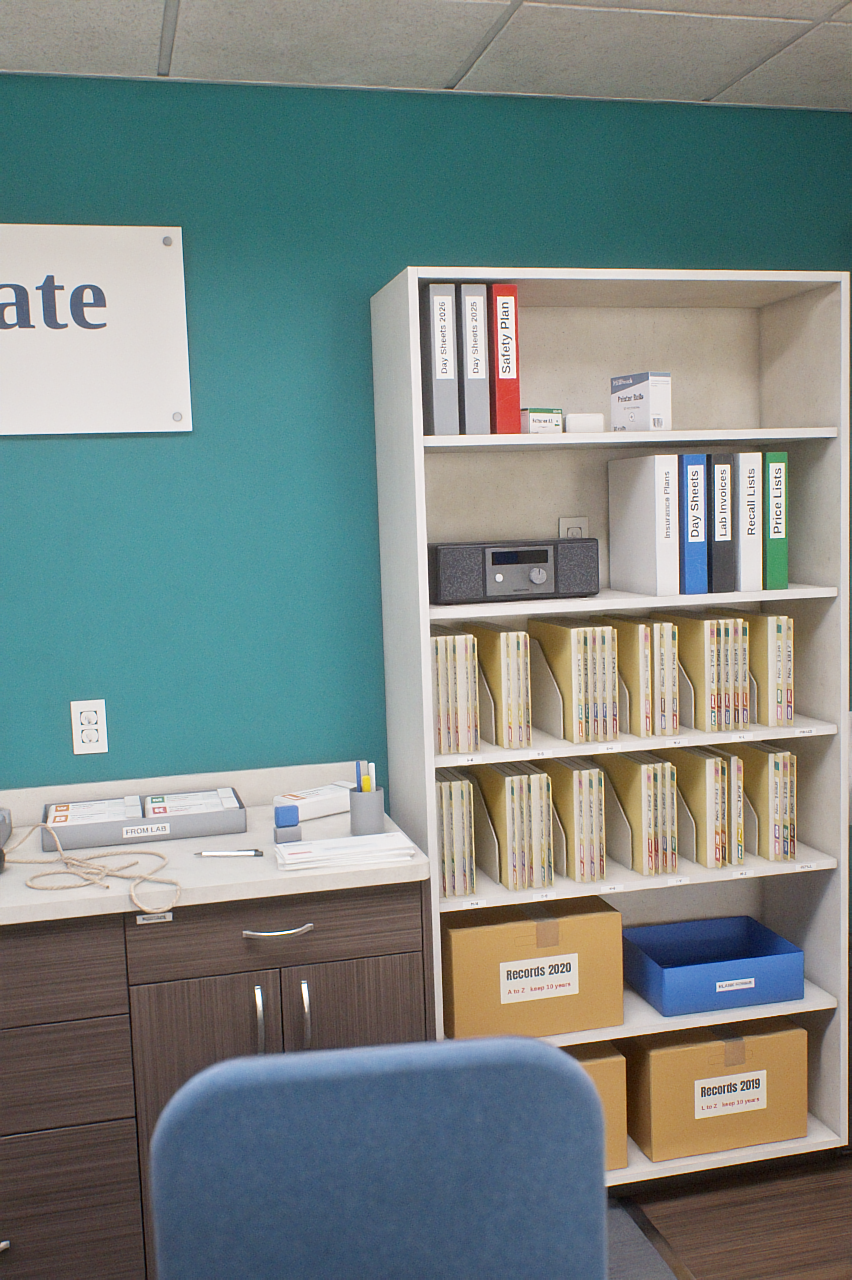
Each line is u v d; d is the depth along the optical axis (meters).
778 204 2.978
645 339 2.916
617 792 2.828
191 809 2.565
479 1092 1.216
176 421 2.674
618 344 2.902
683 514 2.644
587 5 2.323
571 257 2.869
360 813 2.486
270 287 2.715
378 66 2.588
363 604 2.832
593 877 2.670
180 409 2.673
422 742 2.538
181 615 2.738
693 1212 2.749
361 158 2.735
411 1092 1.208
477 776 2.823
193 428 2.705
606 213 2.879
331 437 2.778
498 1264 1.237
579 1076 1.226
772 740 3.037
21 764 2.688
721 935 3.065
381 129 2.739
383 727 2.871
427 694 2.514
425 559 2.486
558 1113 1.223
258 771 2.790
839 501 2.698
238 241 2.690
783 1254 2.585
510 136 2.809
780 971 2.807
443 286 2.462
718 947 3.066
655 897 3.062
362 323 2.770
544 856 2.631
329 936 2.285
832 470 2.717
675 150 2.904
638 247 2.905
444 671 2.567
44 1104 2.191
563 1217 1.238
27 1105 2.184
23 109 2.563
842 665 2.732
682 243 2.930
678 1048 2.763
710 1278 2.514
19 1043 2.171
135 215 2.635
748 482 2.665
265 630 2.785
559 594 2.654
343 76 2.640
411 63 2.577
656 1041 2.803
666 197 2.910
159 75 2.611
